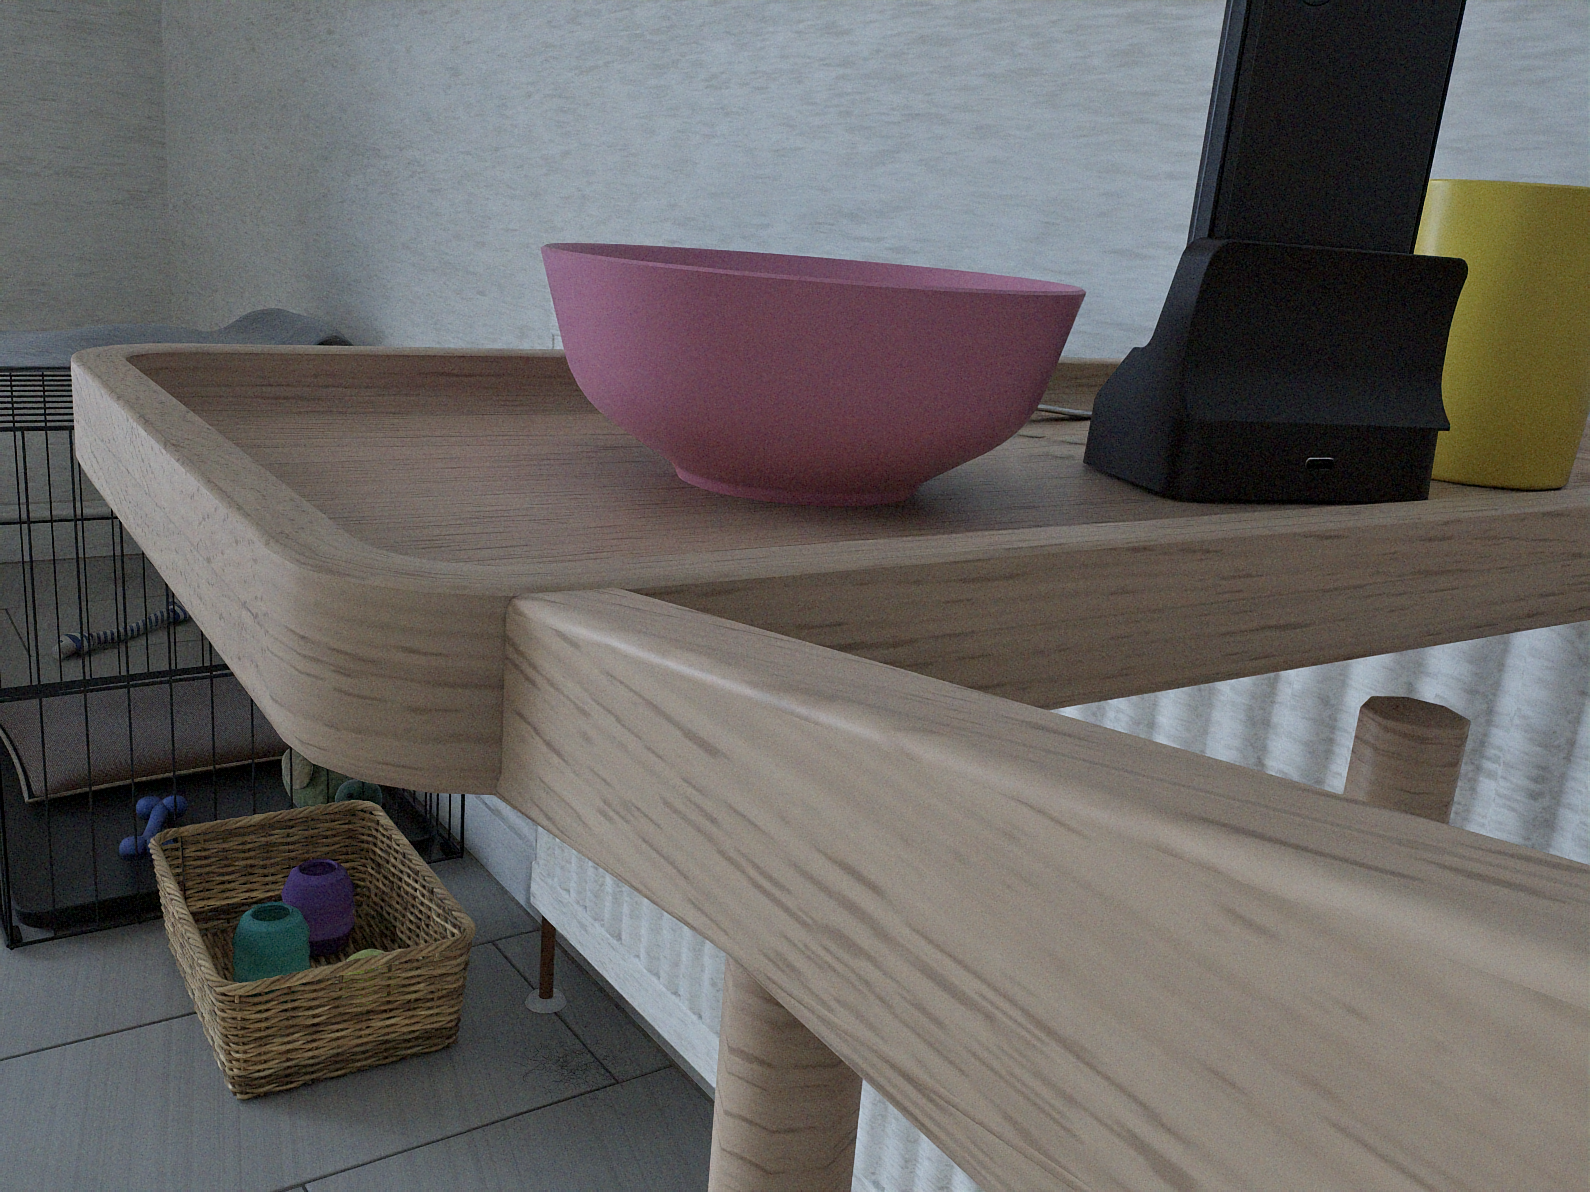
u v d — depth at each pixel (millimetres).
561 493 305
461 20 1636
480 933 1617
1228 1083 83
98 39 2754
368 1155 1236
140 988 1457
